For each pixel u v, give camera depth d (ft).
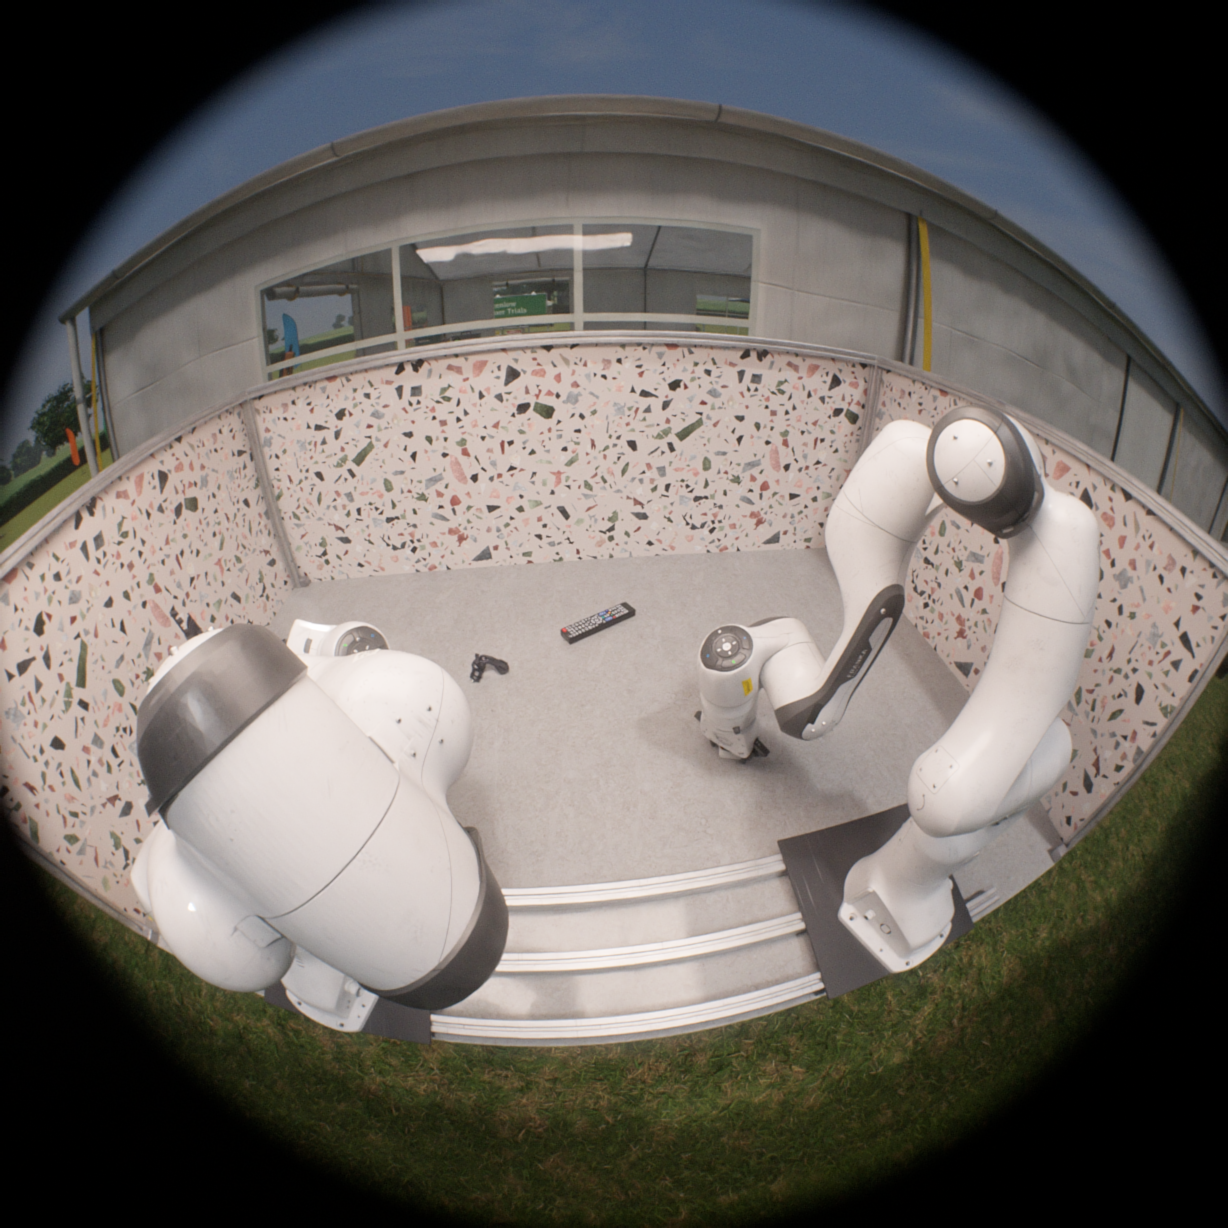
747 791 2.616
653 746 2.920
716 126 2.517
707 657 1.978
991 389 4.166
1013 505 0.929
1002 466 0.903
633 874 2.203
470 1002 1.560
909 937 1.460
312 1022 2.539
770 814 2.473
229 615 3.211
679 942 1.799
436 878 0.555
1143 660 1.383
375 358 3.309
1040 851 1.850
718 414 4.100
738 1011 1.474
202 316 2.872
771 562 4.797
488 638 3.792
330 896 0.429
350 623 1.619
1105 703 1.692
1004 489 0.919
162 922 0.326
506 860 2.250
